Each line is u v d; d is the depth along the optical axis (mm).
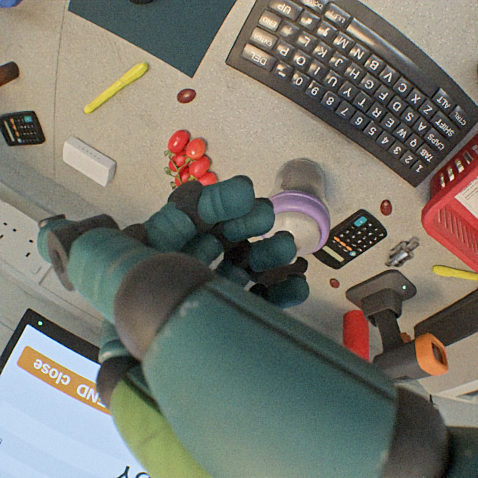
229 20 239
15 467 161
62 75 311
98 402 233
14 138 395
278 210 272
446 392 387
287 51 236
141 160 397
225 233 107
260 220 102
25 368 215
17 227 364
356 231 384
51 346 239
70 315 368
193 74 287
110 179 422
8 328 323
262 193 393
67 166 439
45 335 242
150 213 477
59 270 61
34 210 445
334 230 397
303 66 243
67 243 57
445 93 224
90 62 293
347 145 311
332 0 198
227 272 114
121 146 385
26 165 459
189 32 252
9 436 174
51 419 203
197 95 308
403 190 333
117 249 54
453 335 427
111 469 202
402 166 293
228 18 237
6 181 420
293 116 303
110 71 300
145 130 357
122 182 438
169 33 255
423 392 672
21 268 339
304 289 108
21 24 255
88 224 64
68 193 481
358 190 351
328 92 255
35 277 345
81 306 369
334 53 229
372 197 353
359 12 200
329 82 248
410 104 246
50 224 73
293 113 300
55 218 76
